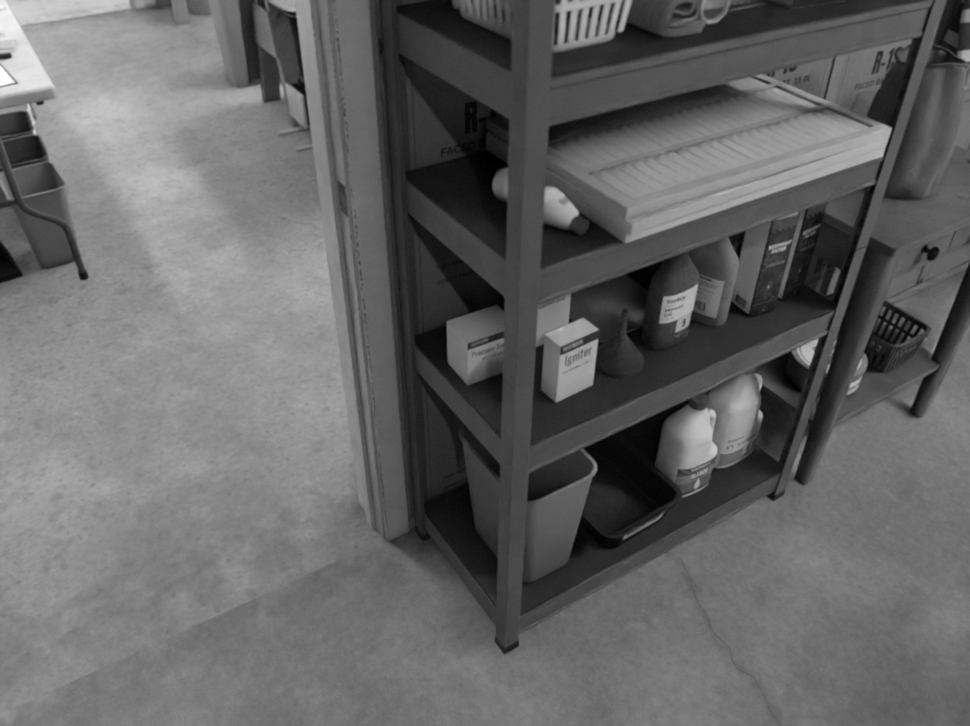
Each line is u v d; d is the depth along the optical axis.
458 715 1.663
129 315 2.750
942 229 1.731
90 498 2.110
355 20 1.261
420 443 1.812
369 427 1.793
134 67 4.677
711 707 1.678
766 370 2.227
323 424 2.339
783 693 1.702
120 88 4.413
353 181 1.415
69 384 2.466
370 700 1.686
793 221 1.607
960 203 1.825
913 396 2.453
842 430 2.334
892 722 1.651
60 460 2.216
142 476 2.173
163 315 2.751
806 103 1.580
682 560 1.973
